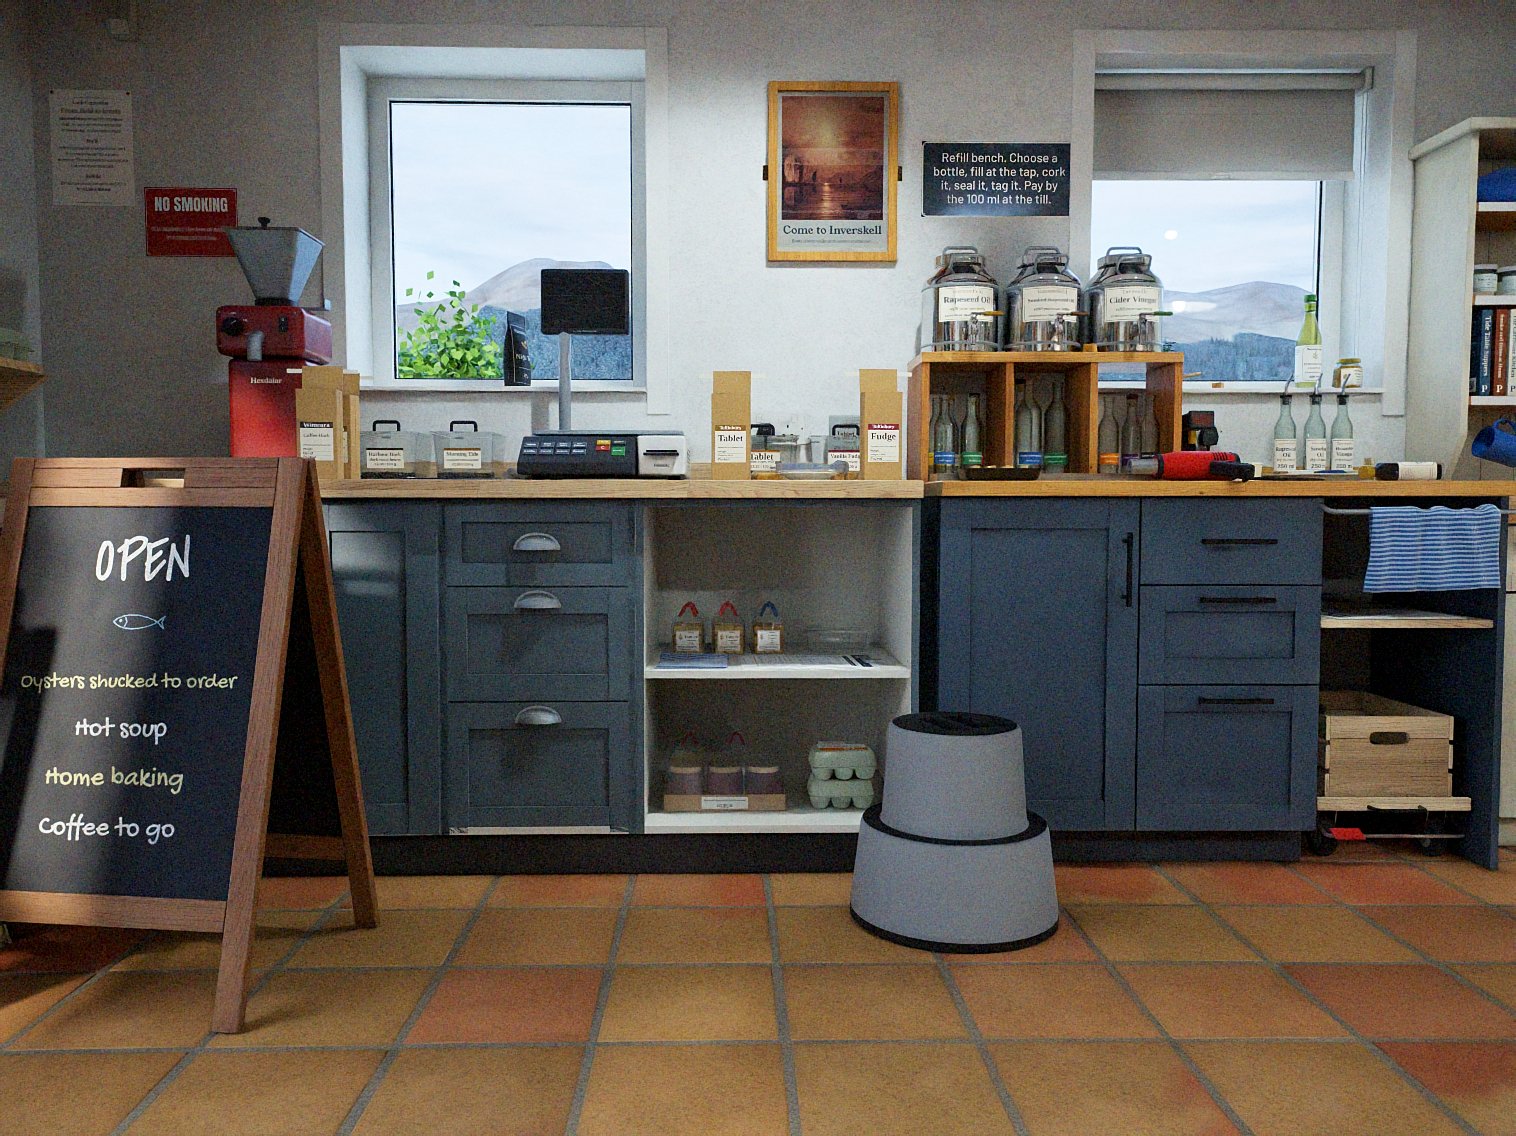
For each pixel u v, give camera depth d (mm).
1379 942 2246
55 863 1948
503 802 2608
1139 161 3238
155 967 2118
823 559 3131
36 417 3054
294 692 2185
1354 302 3291
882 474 2594
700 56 3074
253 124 3060
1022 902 2199
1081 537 2640
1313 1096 1663
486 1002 1963
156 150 3058
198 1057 1776
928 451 2907
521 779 2606
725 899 2470
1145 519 2633
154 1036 1845
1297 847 2750
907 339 3123
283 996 1990
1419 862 2750
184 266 3074
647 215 3085
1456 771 2810
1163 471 2695
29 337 3025
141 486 2111
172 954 2178
